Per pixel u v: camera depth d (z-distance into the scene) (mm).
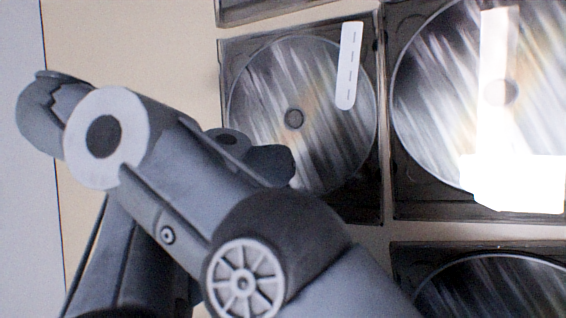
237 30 267
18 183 355
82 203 373
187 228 76
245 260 66
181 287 166
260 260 64
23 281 361
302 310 62
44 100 102
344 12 230
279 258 65
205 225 77
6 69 343
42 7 370
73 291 95
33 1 365
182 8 288
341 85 225
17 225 355
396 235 230
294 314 62
